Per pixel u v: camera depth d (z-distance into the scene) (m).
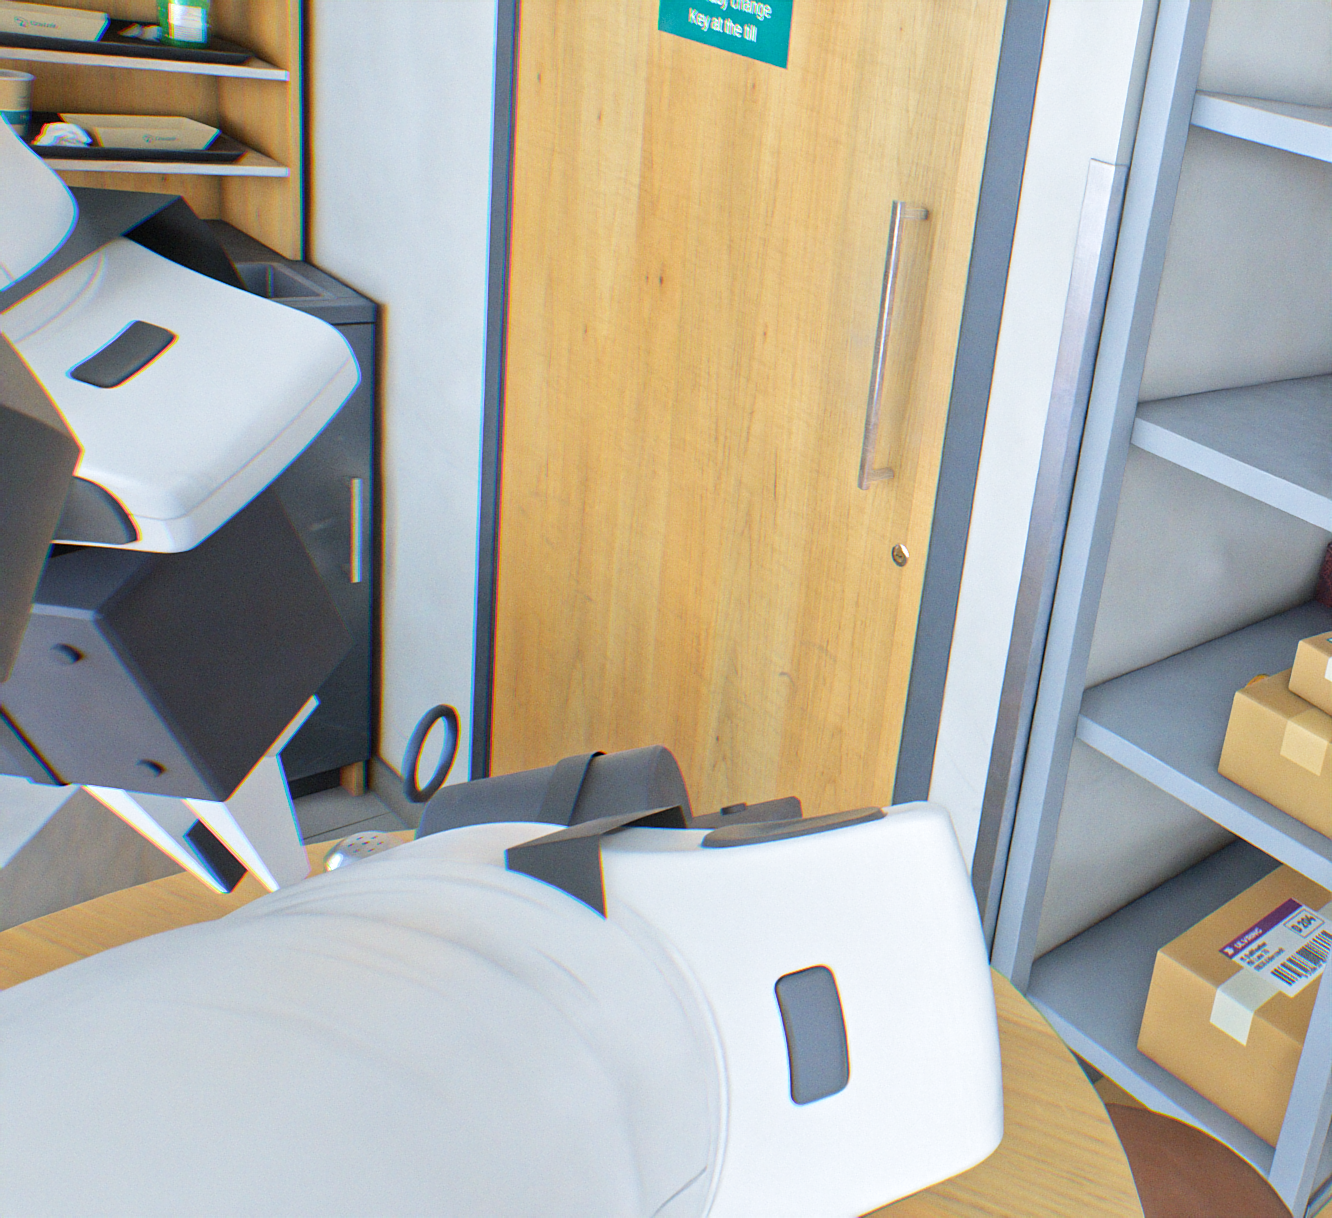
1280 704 1.417
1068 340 1.373
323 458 2.240
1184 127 1.313
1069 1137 0.730
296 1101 0.123
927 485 1.531
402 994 0.149
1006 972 1.592
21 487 0.164
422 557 2.292
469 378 2.113
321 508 2.264
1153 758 1.460
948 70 1.424
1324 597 1.941
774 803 0.342
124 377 0.298
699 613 1.831
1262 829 1.386
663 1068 0.200
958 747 1.561
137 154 2.143
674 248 1.751
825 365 1.606
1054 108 1.346
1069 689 1.483
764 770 1.793
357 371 0.338
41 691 0.338
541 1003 0.169
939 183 1.454
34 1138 0.106
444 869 0.203
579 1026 0.182
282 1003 0.136
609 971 0.201
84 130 2.151
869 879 0.240
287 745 2.353
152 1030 0.125
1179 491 1.593
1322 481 1.332
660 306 1.787
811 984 0.230
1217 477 1.358
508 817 0.292
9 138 0.297
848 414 1.594
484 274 2.043
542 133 1.896
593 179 1.838
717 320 1.718
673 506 1.833
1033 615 1.456
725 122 1.654
